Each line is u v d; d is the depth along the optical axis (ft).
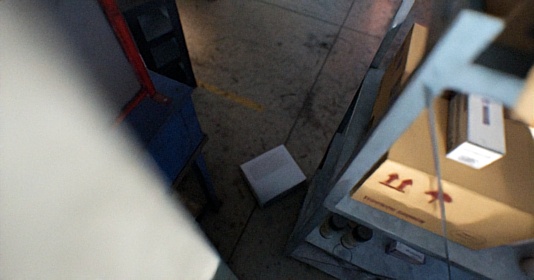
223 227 5.676
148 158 2.483
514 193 1.636
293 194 6.129
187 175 6.279
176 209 0.601
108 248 0.399
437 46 0.896
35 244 0.272
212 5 9.955
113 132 0.325
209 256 1.117
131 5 5.014
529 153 1.797
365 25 9.652
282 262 5.352
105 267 0.411
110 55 2.004
